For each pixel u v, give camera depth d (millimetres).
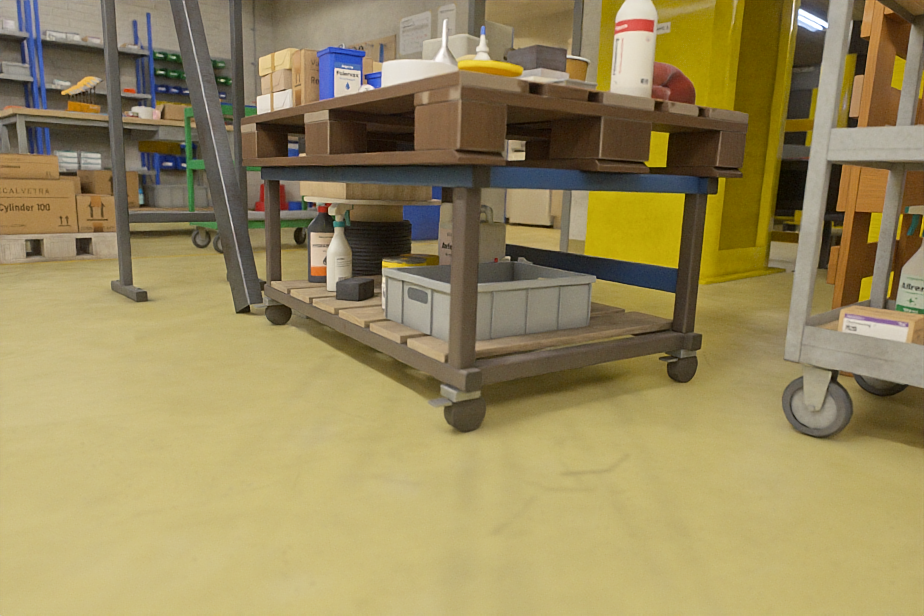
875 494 1041
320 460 1102
